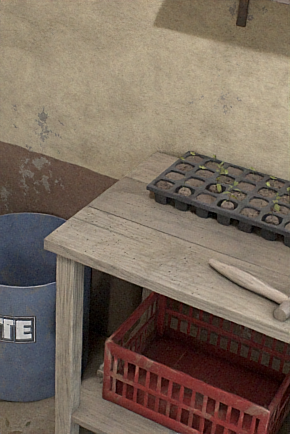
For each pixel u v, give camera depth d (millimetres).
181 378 1931
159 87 2134
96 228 1839
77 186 2436
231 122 2073
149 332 2285
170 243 1807
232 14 1940
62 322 1901
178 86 2104
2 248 2521
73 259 1769
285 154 2037
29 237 2530
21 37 2289
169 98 2134
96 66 2205
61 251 1776
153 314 2266
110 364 2038
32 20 2244
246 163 2105
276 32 1905
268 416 1845
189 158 2083
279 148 2038
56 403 2051
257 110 2021
